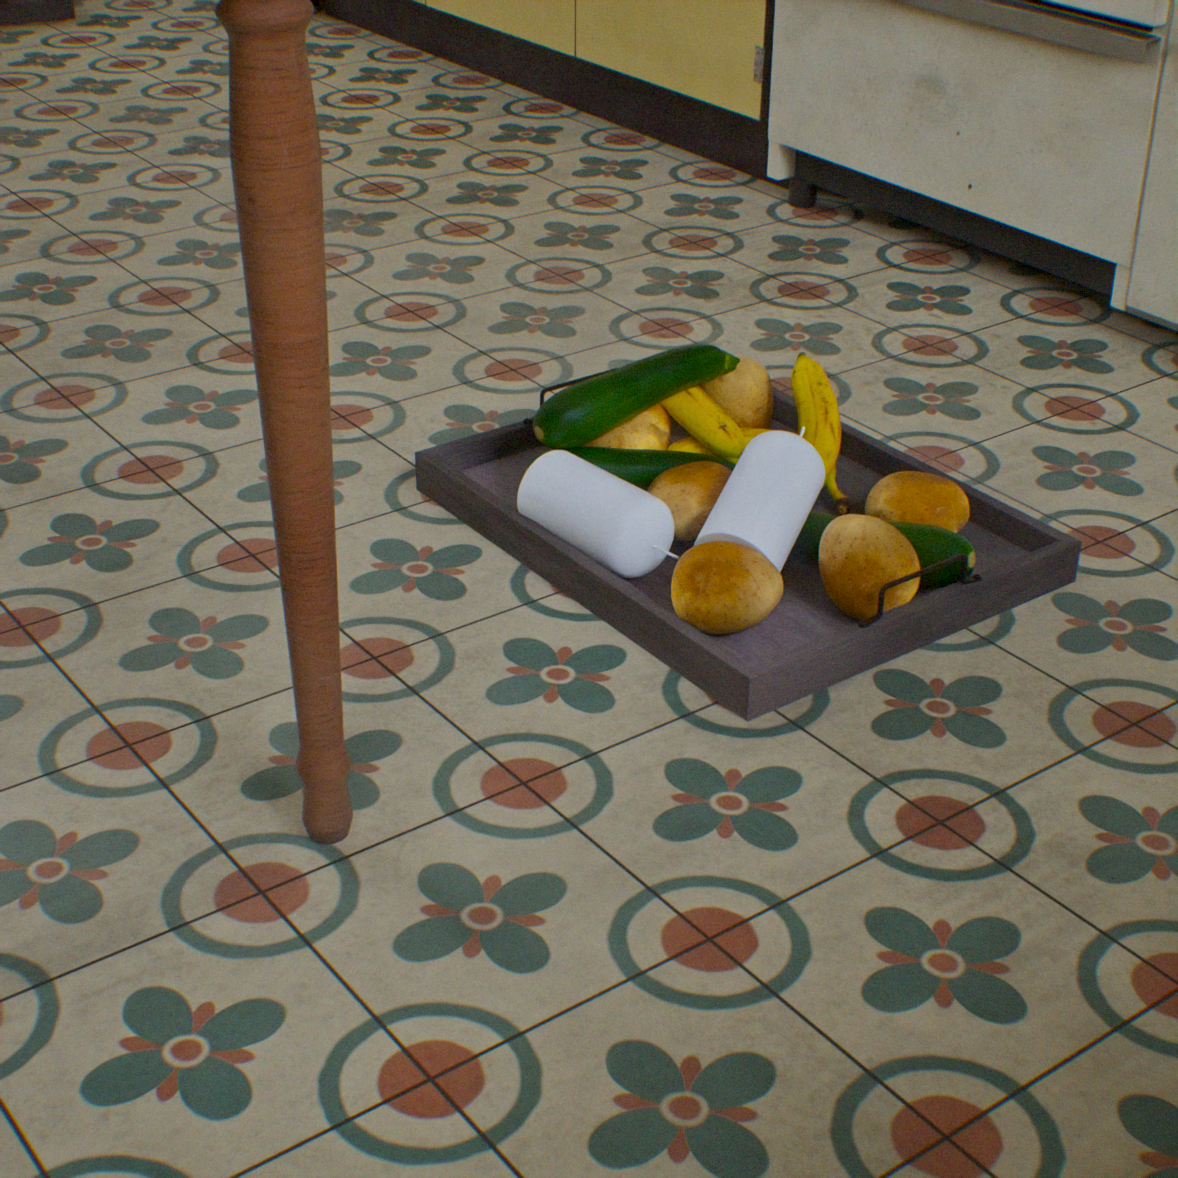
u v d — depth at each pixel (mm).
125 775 1263
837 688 1370
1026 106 1974
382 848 1196
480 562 1532
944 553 1434
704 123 2520
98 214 2303
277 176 969
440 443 1732
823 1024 1059
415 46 3065
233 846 1196
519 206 2349
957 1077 1023
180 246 2202
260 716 1328
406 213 2319
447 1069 1024
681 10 2389
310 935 1121
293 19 934
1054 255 2044
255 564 1524
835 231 2279
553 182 2438
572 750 1296
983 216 2112
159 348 1926
